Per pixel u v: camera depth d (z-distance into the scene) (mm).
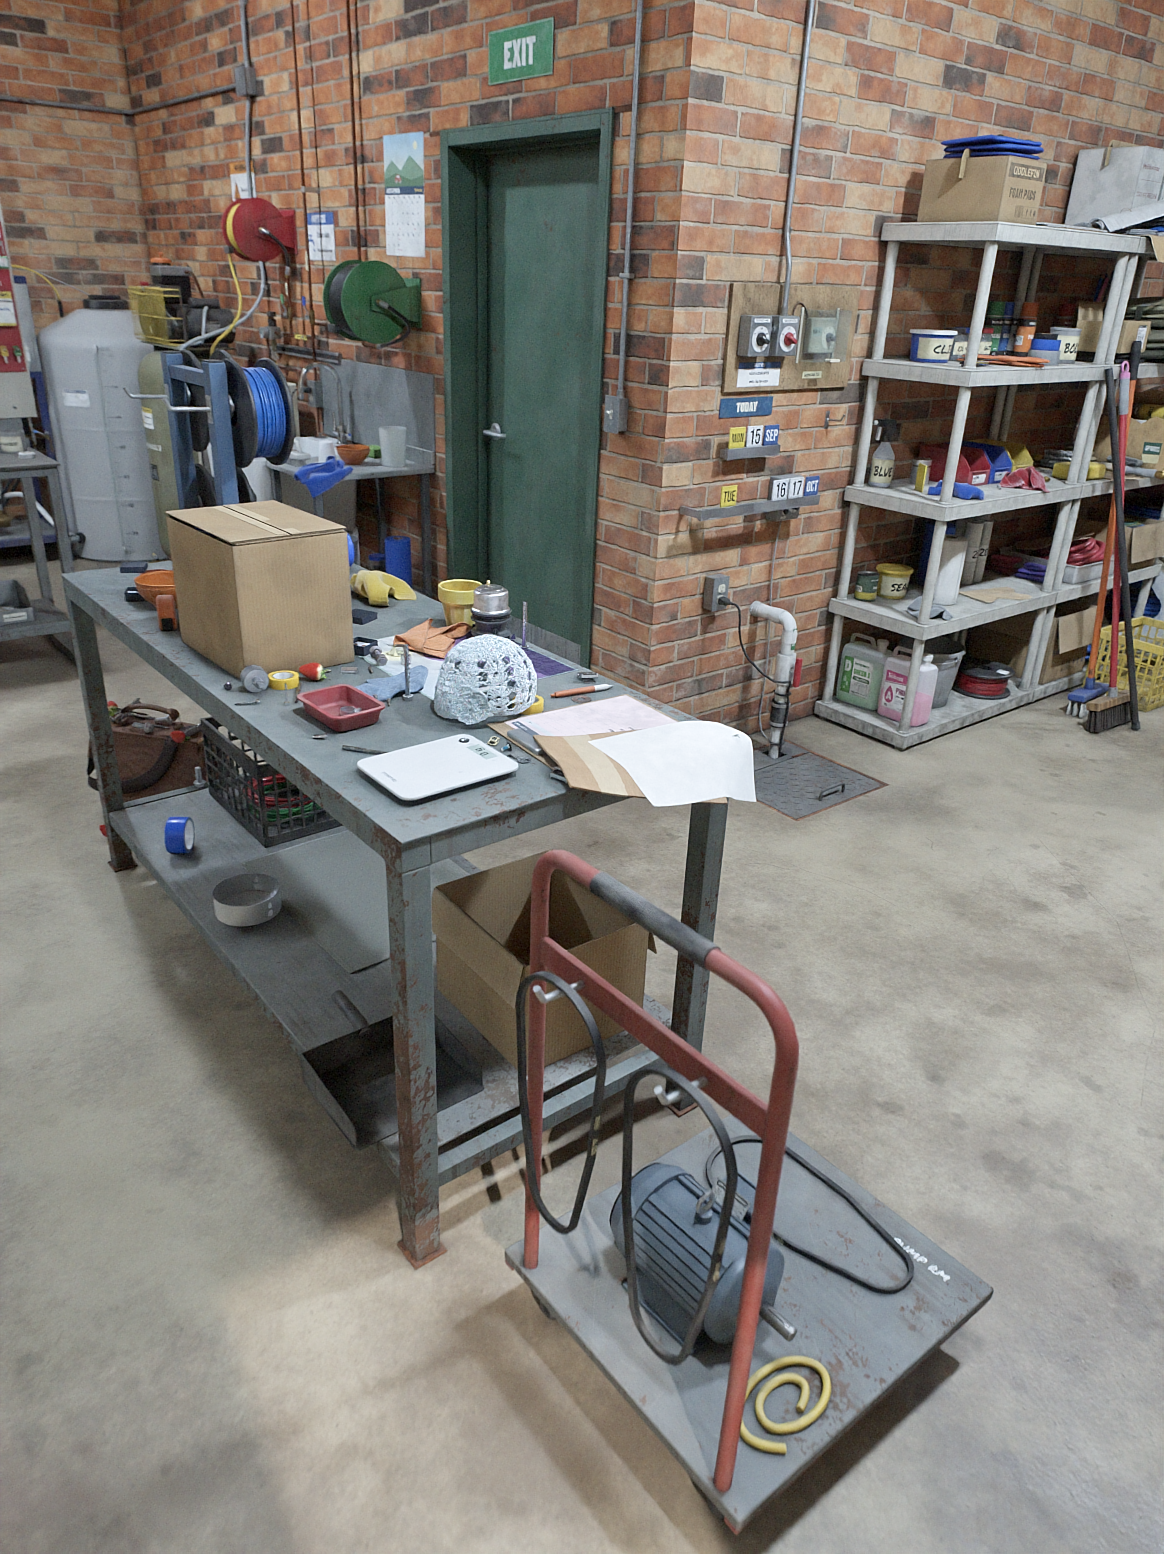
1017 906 3080
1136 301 4412
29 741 3882
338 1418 1641
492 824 1631
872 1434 1648
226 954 2410
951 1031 2550
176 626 2366
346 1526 1501
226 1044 2417
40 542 4734
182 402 2614
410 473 4393
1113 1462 1622
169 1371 1701
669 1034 1286
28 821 3334
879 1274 1754
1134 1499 1573
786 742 4122
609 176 3264
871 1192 2088
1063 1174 2148
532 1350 1756
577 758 1783
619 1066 2119
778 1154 1174
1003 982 2738
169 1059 2365
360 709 1945
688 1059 1260
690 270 3187
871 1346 1635
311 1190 2044
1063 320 4309
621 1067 2117
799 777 3832
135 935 2793
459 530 4468
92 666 2836
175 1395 1666
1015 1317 1845
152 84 5769
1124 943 2923
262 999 2273
